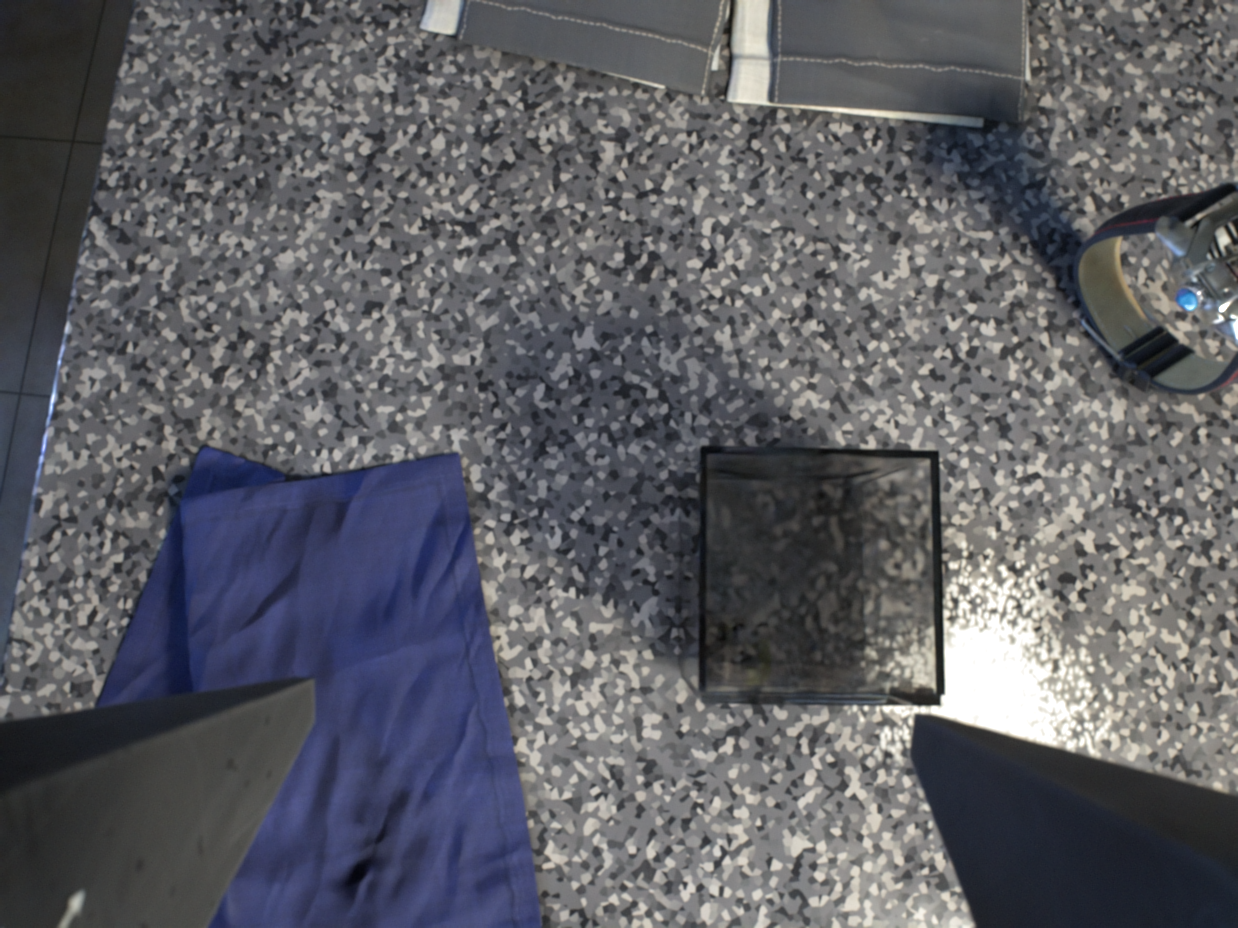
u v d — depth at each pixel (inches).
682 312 13.42
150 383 13.23
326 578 12.79
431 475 13.02
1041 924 2.72
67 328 13.35
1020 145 13.82
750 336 13.38
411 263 13.50
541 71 13.93
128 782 2.53
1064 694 12.70
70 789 2.25
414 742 12.52
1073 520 13.03
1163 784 2.73
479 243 13.55
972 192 13.70
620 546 12.95
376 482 13.00
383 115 13.82
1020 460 13.15
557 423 13.18
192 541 12.45
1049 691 12.67
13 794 2.02
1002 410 13.25
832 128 13.83
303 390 13.23
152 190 13.64
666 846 12.40
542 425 13.18
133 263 13.48
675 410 13.22
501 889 12.26
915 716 4.03
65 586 12.82
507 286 13.46
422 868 12.28
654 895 12.31
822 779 12.53
